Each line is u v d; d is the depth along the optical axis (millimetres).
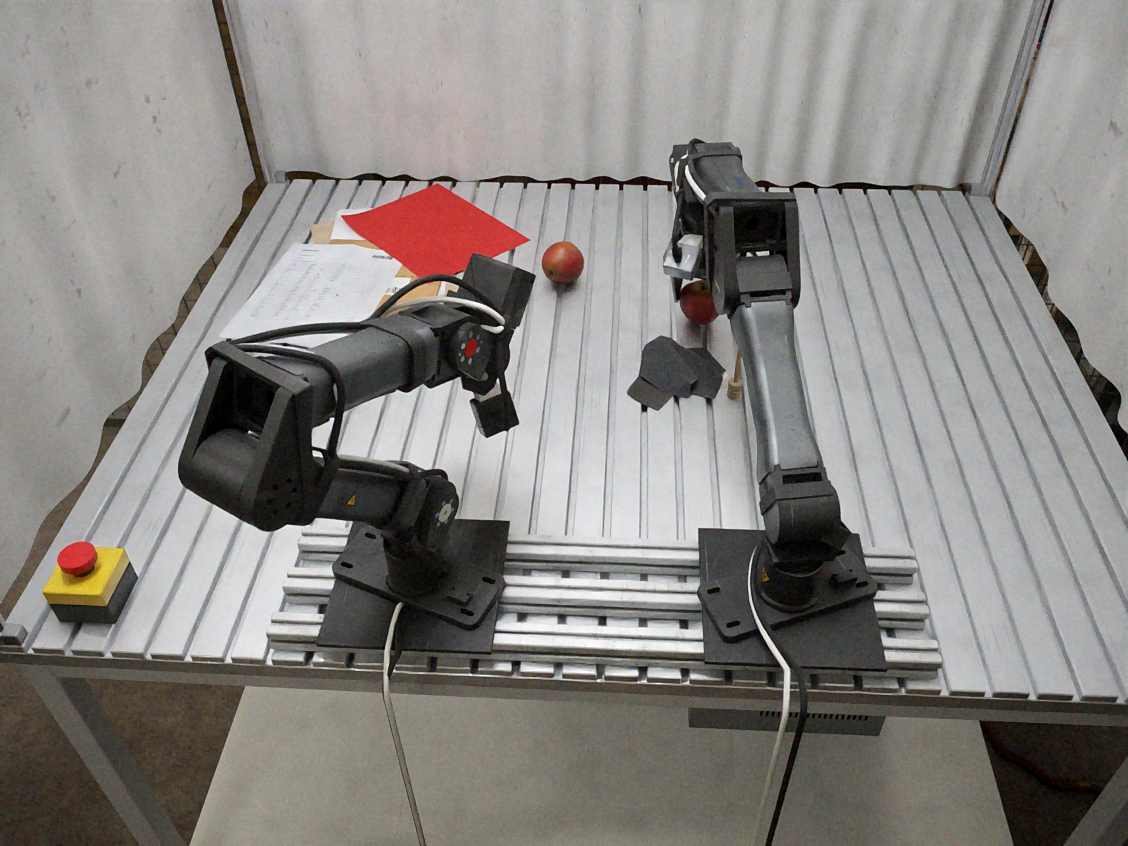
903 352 1450
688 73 1706
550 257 1554
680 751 1710
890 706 1065
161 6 1456
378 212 1778
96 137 1295
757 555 1035
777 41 1668
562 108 1777
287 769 1694
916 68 1682
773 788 1656
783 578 1015
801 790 1652
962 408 1354
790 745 1715
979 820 1608
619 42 1688
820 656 1011
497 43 1712
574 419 1349
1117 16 1392
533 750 1715
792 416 1020
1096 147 1432
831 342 1471
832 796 1643
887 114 1747
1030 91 1641
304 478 787
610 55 1713
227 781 1679
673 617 1090
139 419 1361
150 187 1472
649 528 1196
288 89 1795
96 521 1224
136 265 1423
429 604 1056
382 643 1031
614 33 1684
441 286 1596
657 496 1236
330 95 1770
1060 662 1044
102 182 1323
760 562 1106
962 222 1726
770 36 1657
